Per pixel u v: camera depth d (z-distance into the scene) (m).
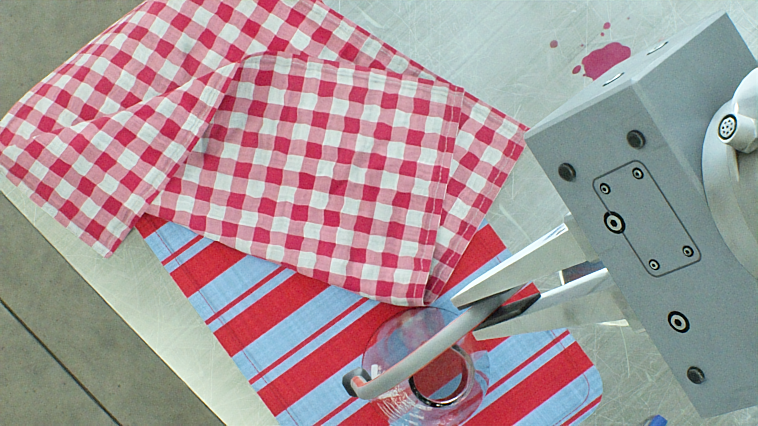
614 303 0.536
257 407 1.001
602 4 1.032
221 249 1.004
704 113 0.475
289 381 0.998
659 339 0.508
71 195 0.998
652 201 0.480
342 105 1.013
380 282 0.992
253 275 1.003
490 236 1.012
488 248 1.011
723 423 1.012
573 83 1.027
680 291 0.491
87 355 1.790
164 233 1.003
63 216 1.003
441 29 1.026
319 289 1.004
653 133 0.466
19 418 1.780
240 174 1.004
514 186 1.020
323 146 1.009
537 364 1.006
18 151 0.992
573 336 1.013
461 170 1.014
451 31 1.027
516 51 1.027
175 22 1.014
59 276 1.796
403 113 1.014
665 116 0.464
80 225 1.002
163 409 1.788
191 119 0.992
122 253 1.005
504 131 1.021
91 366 1.789
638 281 0.501
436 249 1.008
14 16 1.820
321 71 1.014
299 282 1.004
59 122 1.007
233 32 1.015
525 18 1.029
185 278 1.001
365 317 1.004
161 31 1.014
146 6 1.025
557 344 1.007
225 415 0.999
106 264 1.004
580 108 0.481
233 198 1.004
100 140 0.989
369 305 1.005
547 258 0.550
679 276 0.488
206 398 1.000
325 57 1.016
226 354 1.003
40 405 1.783
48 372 1.786
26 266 1.796
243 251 0.997
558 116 0.491
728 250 0.469
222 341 0.999
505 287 0.577
